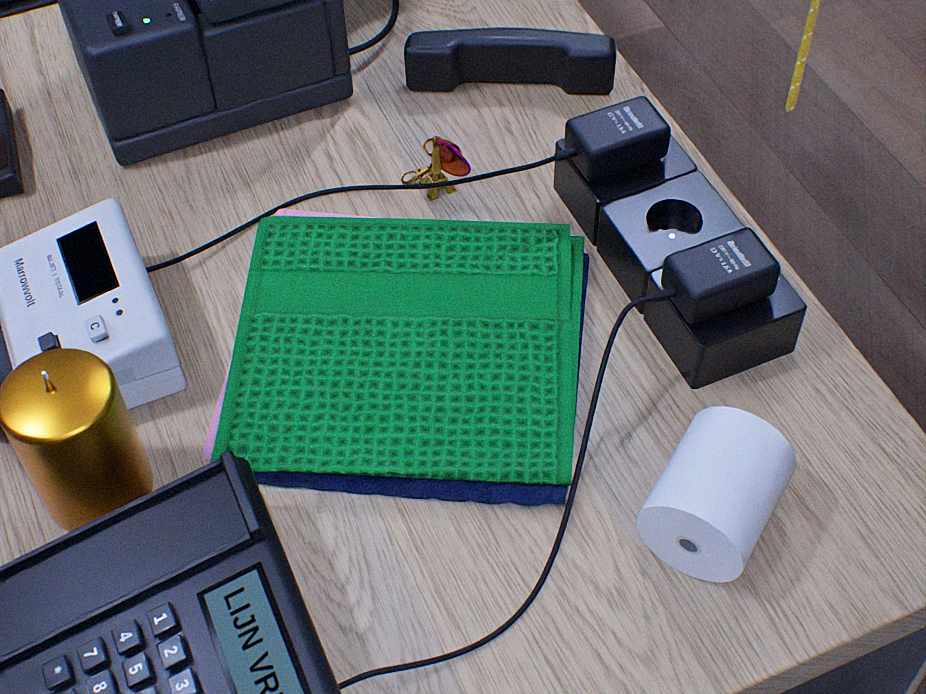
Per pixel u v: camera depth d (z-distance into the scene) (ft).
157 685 2.257
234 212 3.165
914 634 2.723
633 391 2.809
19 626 2.375
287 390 2.752
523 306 2.883
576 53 3.289
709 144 7.753
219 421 2.705
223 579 2.346
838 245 7.232
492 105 3.388
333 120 3.364
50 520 2.637
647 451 2.712
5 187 3.172
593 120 2.959
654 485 2.661
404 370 2.779
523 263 2.962
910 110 7.904
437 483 2.630
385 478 2.640
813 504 2.626
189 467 2.710
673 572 2.537
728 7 8.556
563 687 2.395
